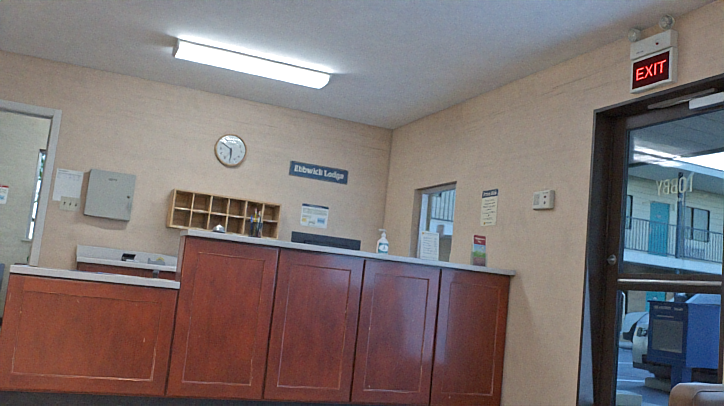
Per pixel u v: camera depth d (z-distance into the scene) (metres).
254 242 4.127
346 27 4.496
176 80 6.135
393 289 4.531
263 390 4.145
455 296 4.713
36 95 5.818
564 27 4.136
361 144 6.993
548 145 4.726
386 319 4.493
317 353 4.288
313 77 5.428
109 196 5.906
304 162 6.733
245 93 6.336
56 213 5.808
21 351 3.633
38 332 3.673
